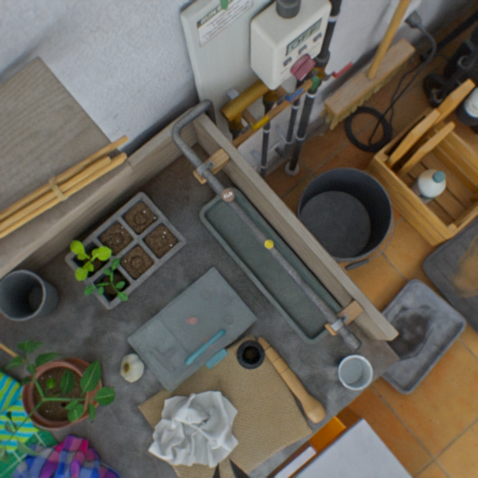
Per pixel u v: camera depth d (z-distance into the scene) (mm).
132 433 1055
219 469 962
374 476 1061
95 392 1063
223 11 809
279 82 1002
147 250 1049
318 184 1863
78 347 1079
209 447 1029
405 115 2034
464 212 1967
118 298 1036
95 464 1021
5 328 1087
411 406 1886
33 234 593
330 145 2022
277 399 1059
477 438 1868
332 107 1612
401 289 1943
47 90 616
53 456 1043
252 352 1071
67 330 1084
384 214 1813
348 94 1617
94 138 607
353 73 1741
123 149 1022
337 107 1612
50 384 932
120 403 1063
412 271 1952
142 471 1044
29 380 916
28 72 620
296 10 855
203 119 970
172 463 1036
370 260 1960
